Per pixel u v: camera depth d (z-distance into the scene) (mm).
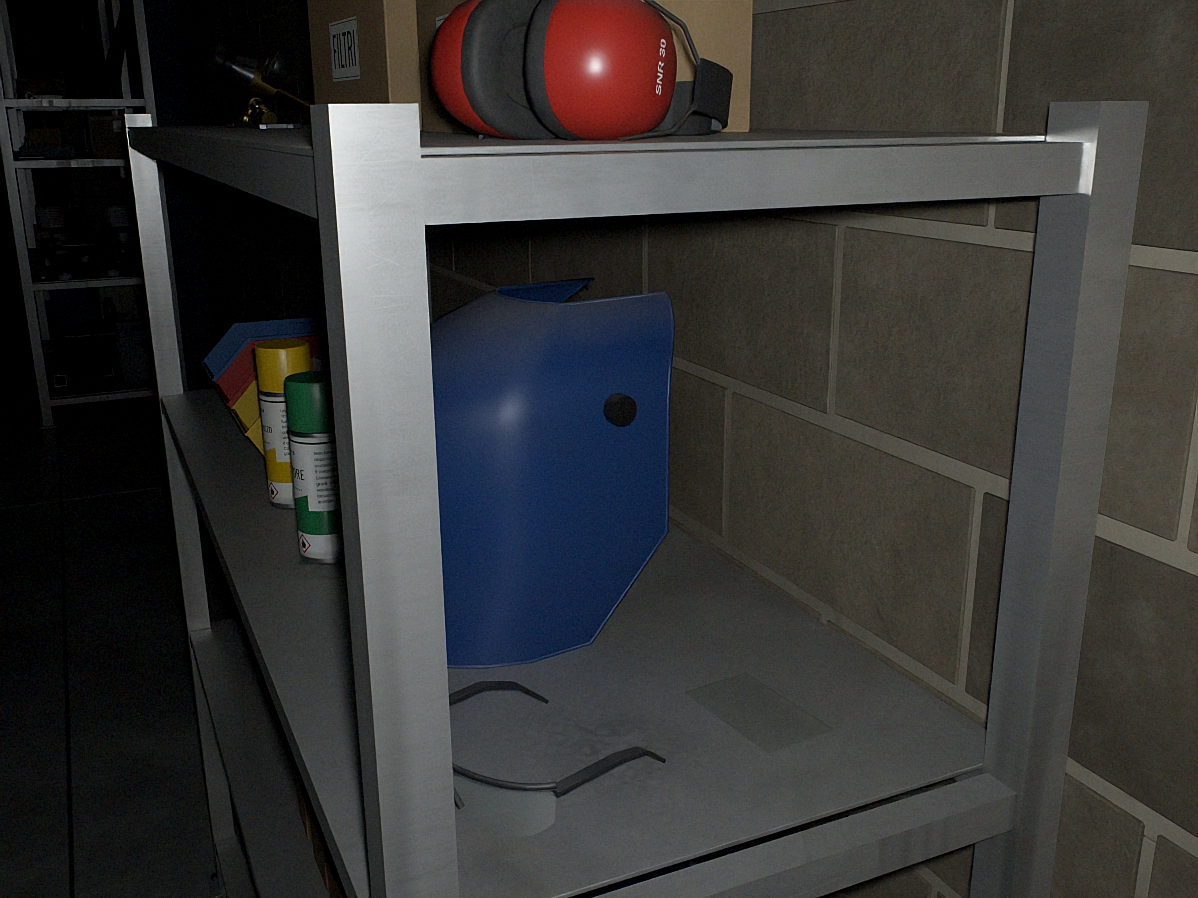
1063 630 784
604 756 859
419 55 1081
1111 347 732
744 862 743
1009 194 670
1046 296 732
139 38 5427
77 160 5457
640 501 1010
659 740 881
